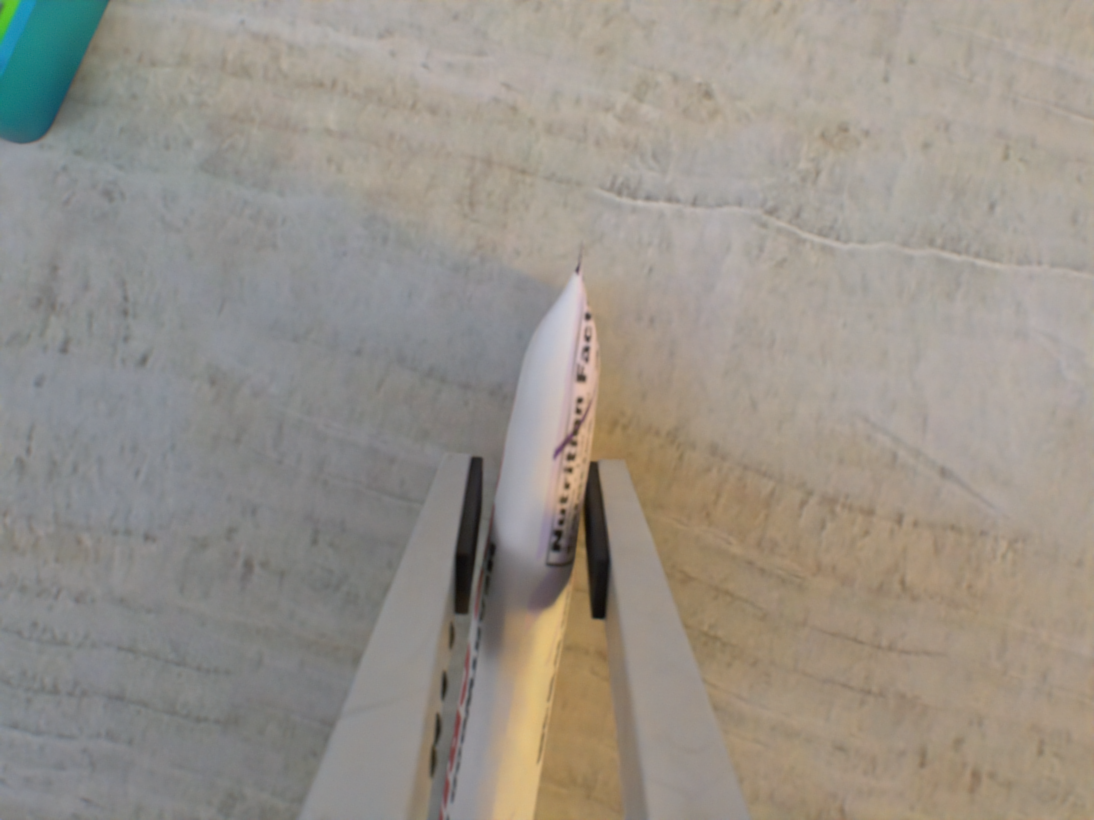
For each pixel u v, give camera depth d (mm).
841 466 177
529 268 177
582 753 174
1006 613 177
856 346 178
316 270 177
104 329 176
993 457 178
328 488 175
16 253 176
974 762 175
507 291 177
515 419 138
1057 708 176
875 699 176
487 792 132
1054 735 176
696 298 178
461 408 176
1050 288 179
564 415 134
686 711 98
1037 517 177
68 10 167
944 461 177
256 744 173
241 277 176
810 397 177
